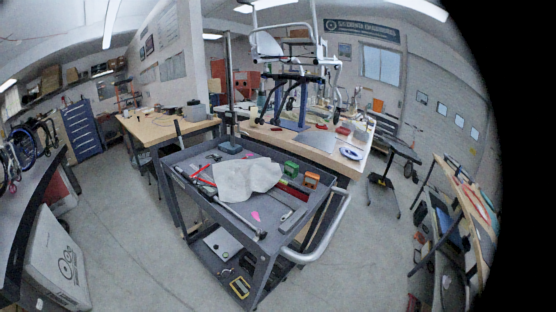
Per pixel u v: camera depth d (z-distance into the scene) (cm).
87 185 226.2
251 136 88.0
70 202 172.4
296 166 60.9
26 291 27.6
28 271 39.0
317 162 62.4
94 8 95.3
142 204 179.9
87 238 136.6
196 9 92.3
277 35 319.6
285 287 95.8
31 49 73.0
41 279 46.1
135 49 225.8
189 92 147.8
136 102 313.9
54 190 149.8
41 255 54.5
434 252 40.4
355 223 129.1
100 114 346.6
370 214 133.5
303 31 133.9
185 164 81.2
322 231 76.6
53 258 66.6
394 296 58.2
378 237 108.2
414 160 84.2
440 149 109.8
